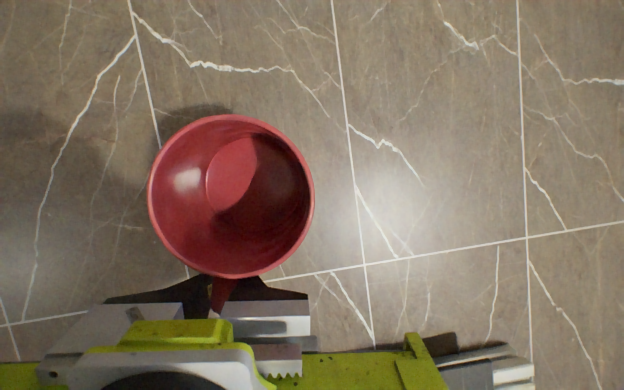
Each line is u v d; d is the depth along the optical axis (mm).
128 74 223
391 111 241
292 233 177
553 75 247
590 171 261
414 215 255
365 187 248
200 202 216
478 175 254
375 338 268
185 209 184
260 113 234
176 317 126
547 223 265
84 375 88
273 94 233
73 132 226
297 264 253
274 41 228
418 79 239
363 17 230
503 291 271
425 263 261
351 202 249
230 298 139
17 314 241
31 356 247
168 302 136
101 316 123
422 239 258
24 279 238
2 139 223
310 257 253
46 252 236
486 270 267
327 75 234
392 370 112
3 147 224
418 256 260
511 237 264
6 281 237
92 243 238
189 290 149
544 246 268
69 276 240
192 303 145
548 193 261
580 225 267
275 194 240
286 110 235
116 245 240
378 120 242
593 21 244
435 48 237
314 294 258
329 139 241
